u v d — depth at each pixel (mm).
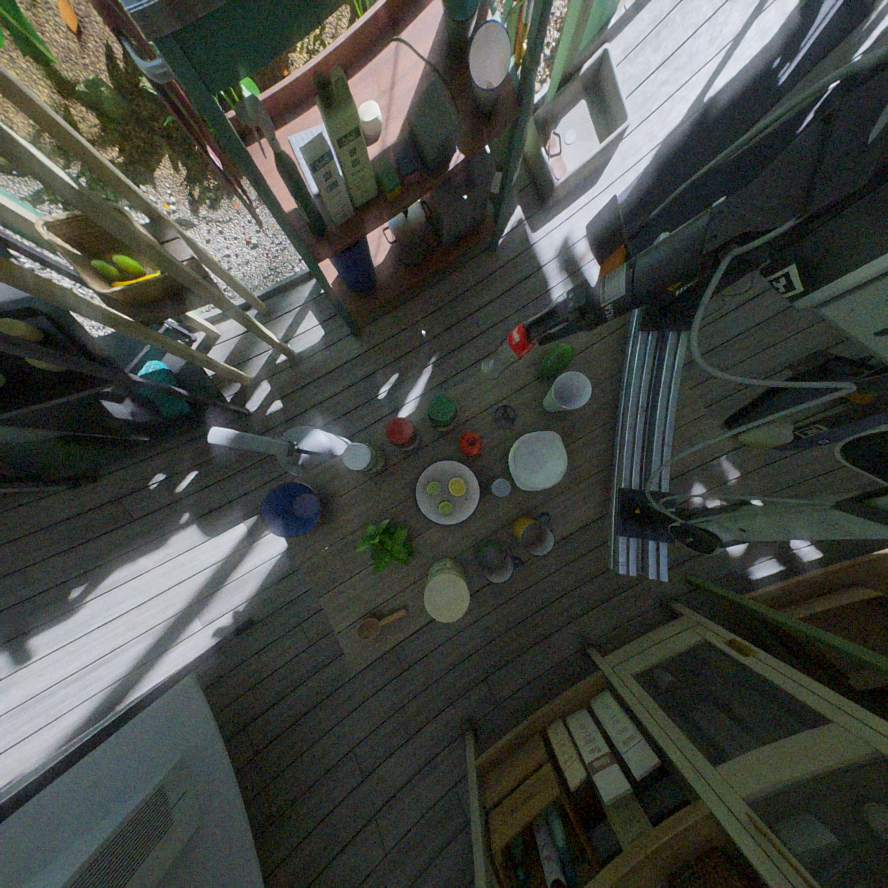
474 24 1040
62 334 985
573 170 1415
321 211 1018
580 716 1215
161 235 1050
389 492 640
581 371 655
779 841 834
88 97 1674
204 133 770
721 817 877
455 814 1379
